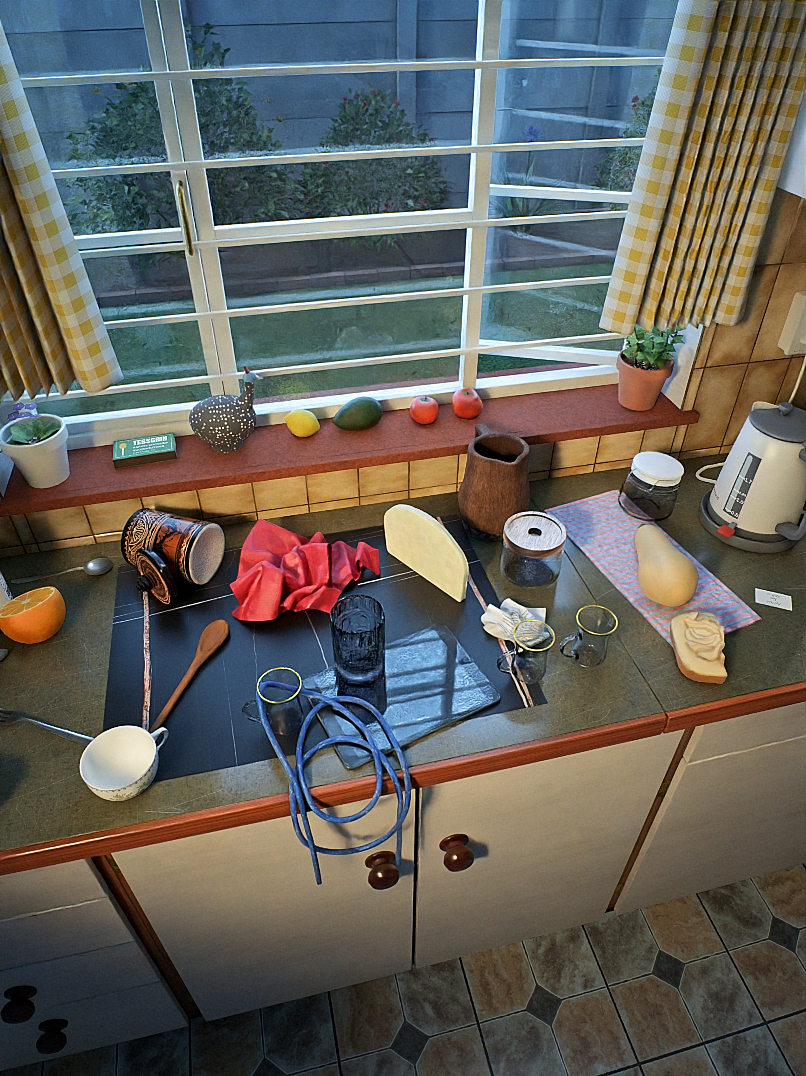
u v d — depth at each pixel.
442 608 1.189
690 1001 1.521
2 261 0.932
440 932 1.398
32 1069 1.423
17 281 0.978
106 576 1.250
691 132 1.034
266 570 1.141
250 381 1.272
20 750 0.978
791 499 1.236
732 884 1.715
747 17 0.926
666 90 0.997
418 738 0.987
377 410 1.372
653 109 1.022
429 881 1.240
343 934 1.298
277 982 1.369
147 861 0.993
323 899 1.190
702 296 1.215
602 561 1.273
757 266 1.282
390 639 1.136
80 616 1.175
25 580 1.238
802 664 1.094
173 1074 1.420
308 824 0.938
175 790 0.932
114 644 1.127
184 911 1.107
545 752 0.997
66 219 0.938
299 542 1.265
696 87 0.971
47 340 1.007
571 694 1.052
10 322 0.988
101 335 1.042
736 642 1.129
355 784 0.940
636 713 1.026
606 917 1.659
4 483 1.244
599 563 1.269
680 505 1.407
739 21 0.938
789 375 1.459
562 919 1.510
